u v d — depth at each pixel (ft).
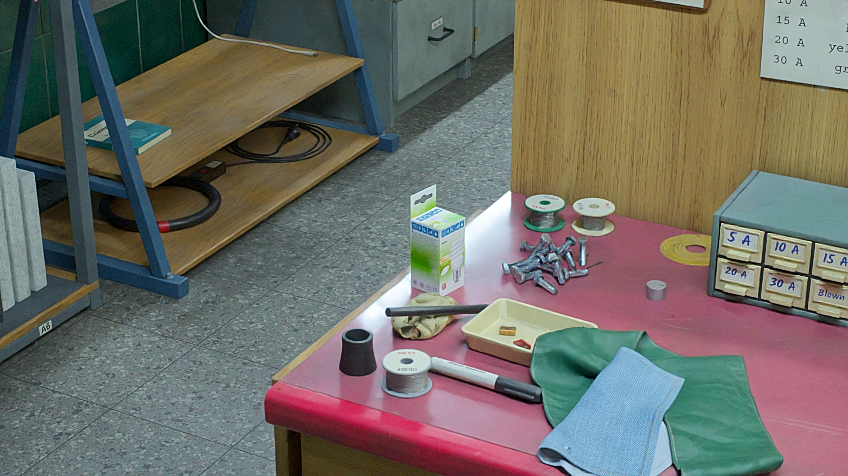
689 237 6.692
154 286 12.220
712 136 6.556
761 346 5.873
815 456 5.219
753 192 6.270
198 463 10.150
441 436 5.330
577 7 6.627
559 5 6.663
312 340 11.581
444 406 5.500
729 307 6.146
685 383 5.565
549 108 6.877
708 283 6.213
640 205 6.844
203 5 15.810
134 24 14.895
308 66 14.313
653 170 6.749
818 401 5.527
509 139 15.037
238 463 10.151
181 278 12.178
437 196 13.864
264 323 11.811
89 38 11.585
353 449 5.631
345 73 14.236
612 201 6.903
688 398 5.453
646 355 5.798
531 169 7.039
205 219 13.060
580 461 5.141
